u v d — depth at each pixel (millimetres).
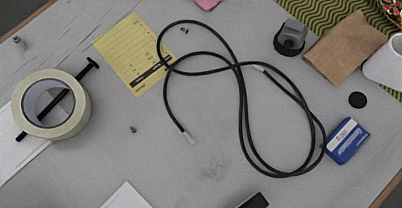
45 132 517
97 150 563
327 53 589
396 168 548
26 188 545
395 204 1247
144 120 577
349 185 541
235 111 580
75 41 624
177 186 543
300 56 610
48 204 537
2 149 561
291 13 635
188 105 584
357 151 557
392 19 613
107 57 613
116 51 616
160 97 589
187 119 577
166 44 620
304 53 611
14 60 614
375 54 548
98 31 630
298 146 561
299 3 641
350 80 595
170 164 554
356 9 636
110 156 559
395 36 509
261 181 544
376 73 563
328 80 595
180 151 560
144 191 542
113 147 564
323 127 549
